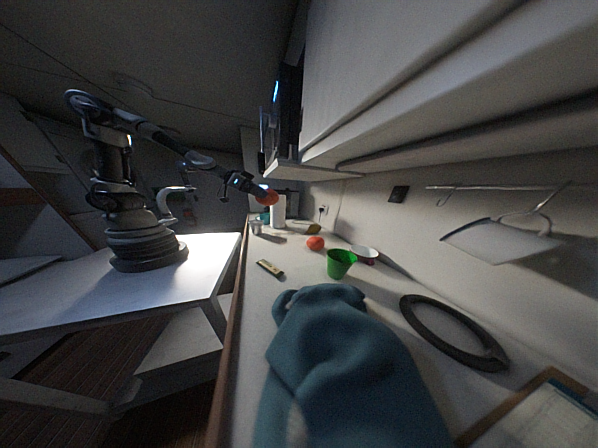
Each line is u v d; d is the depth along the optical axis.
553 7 0.059
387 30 0.111
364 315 0.190
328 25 0.181
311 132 0.259
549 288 0.197
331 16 0.173
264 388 0.153
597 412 0.149
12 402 0.284
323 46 0.196
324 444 0.106
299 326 0.188
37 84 0.598
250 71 0.470
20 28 0.372
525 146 0.175
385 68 0.115
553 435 0.132
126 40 0.389
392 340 0.165
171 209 1.697
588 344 0.177
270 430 0.122
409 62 0.099
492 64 0.074
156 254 0.398
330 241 0.622
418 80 0.106
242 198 1.846
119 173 0.304
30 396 0.303
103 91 0.623
